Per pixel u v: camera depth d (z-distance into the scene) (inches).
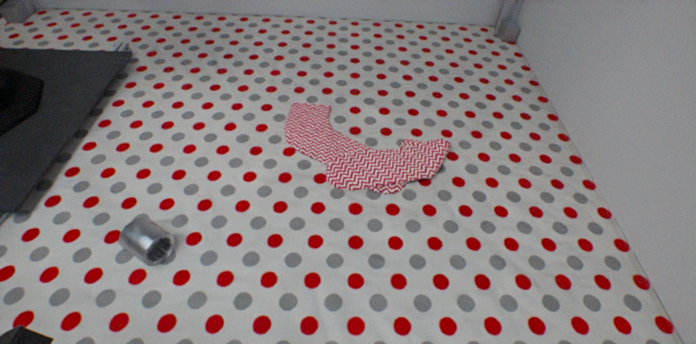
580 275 18.45
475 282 17.94
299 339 15.77
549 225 20.41
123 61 26.98
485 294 17.55
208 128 24.16
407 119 25.79
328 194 21.07
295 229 19.42
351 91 27.59
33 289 16.51
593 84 23.05
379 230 19.65
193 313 16.24
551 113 27.13
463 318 16.73
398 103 26.92
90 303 16.25
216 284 17.19
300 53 30.71
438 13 34.92
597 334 16.52
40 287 16.59
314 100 26.65
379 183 21.39
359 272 17.99
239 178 21.50
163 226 19.09
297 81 28.08
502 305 17.23
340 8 34.46
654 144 18.33
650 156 18.56
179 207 19.93
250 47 30.96
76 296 16.42
